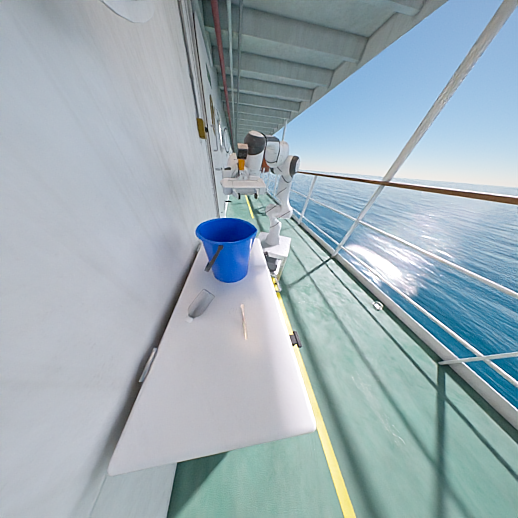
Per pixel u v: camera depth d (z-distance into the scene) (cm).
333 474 54.2
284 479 52.7
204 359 37.0
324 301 126.0
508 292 66.6
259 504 48.5
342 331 103.4
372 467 56.2
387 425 65.9
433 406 72.6
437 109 87.6
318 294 132.7
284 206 97.7
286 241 132.0
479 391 78.0
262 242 126.8
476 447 62.3
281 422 28.8
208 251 48.4
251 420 28.7
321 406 69.8
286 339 42.7
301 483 52.3
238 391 32.2
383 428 65.1
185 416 28.5
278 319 48.2
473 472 56.8
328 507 48.9
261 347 40.4
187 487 50.2
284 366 36.9
